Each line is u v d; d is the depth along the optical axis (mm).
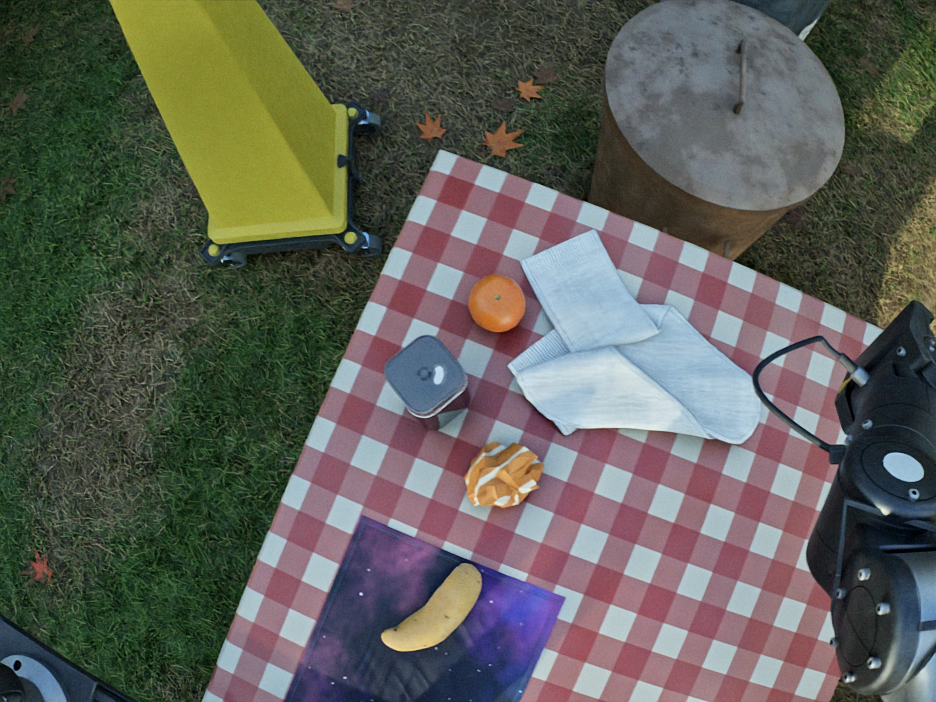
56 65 1835
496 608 643
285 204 1463
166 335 1641
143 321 1649
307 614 646
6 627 609
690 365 680
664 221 1200
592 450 672
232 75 1056
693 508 657
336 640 639
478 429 679
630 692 621
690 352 682
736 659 623
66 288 1678
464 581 614
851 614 278
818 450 663
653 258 709
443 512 664
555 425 678
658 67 1059
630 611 638
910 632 240
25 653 603
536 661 630
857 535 305
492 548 655
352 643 639
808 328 690
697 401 670
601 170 1304
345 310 1635
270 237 1554
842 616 288
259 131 1211
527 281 708
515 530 658
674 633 632
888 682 245
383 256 1659
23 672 580
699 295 700
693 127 1033
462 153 1718
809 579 636
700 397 671
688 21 1083
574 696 622
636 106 1056
